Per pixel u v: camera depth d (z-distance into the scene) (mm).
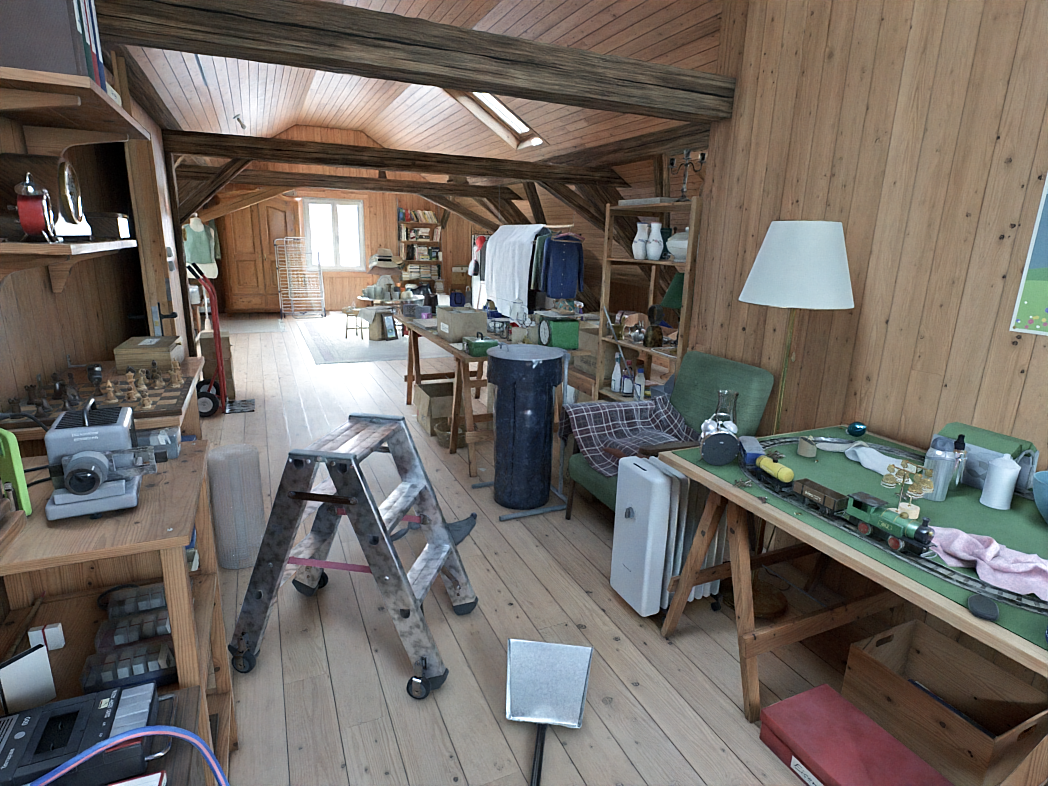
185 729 935
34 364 1623
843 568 2398
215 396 4486
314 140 10076
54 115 1523
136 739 847
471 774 1565
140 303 3143
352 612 2221
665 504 2024
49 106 1269
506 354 2903
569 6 4137
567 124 5822
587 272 10888
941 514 1548
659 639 2121
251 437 4073
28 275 1638
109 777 832
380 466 3631
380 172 7980
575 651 1830
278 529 1807
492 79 2243
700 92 2650
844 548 1361
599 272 10417
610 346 4111
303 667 1932
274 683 1860
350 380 5745
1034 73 1687
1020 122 1727
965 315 1905
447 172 5498
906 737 1659
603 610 2278
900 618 2073
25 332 1581
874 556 1325
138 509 1064
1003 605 1155
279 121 8633
